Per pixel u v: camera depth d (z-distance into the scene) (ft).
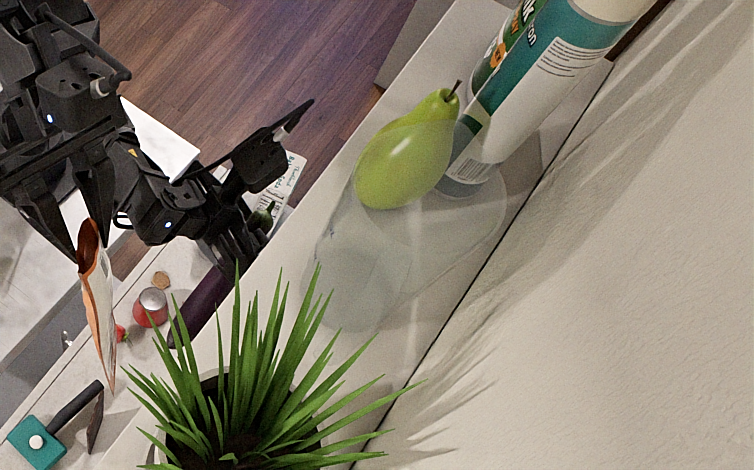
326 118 6.949
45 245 3.366
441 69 1.790
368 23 7.327
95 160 1.617
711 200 0.726
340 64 7.159
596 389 0.680
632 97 1.379
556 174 1.563
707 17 1.254
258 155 1.853
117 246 3.472
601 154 1.301
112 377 1.964
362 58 7.183
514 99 1.355
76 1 2.128
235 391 1.067
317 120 6.942
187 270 3.240
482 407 0.959
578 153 1.496
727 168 0.743
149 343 3.126
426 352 1.549
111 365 1.975
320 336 1.558
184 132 6.902
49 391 3.056
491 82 1.397
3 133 3.244
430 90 1.770
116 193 1.962
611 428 0.605
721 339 0.541
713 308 0.582
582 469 0.603
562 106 1.753
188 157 3.521
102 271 1.671
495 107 1.400
